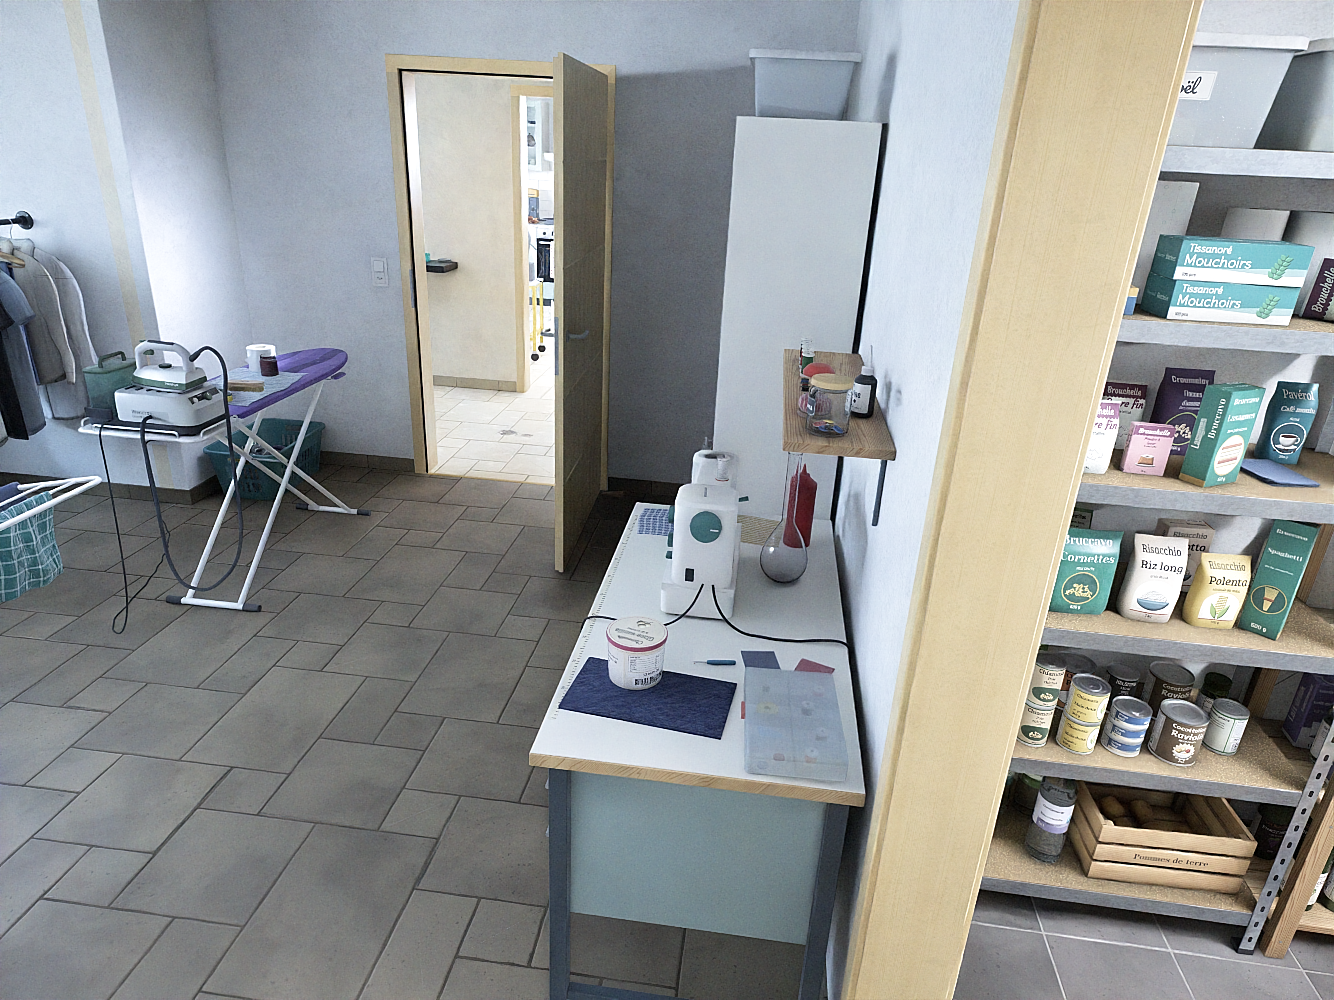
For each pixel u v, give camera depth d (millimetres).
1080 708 1987
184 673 2978
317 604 3450
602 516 4404
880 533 1726
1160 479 1776
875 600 1710
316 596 3508
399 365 4617
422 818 2404
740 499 2179
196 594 3477
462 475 4831
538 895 2180
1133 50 936
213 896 2132
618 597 2076
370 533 4081
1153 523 2180
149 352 2896
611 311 4367
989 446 1118
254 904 2115
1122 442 1948
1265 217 1711
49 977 1916
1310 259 1568
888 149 2205
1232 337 1599
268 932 2044
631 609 2026
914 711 1284
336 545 3946
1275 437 1900
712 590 1947
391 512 4318
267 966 1963
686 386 4467
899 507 1533
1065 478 1122
